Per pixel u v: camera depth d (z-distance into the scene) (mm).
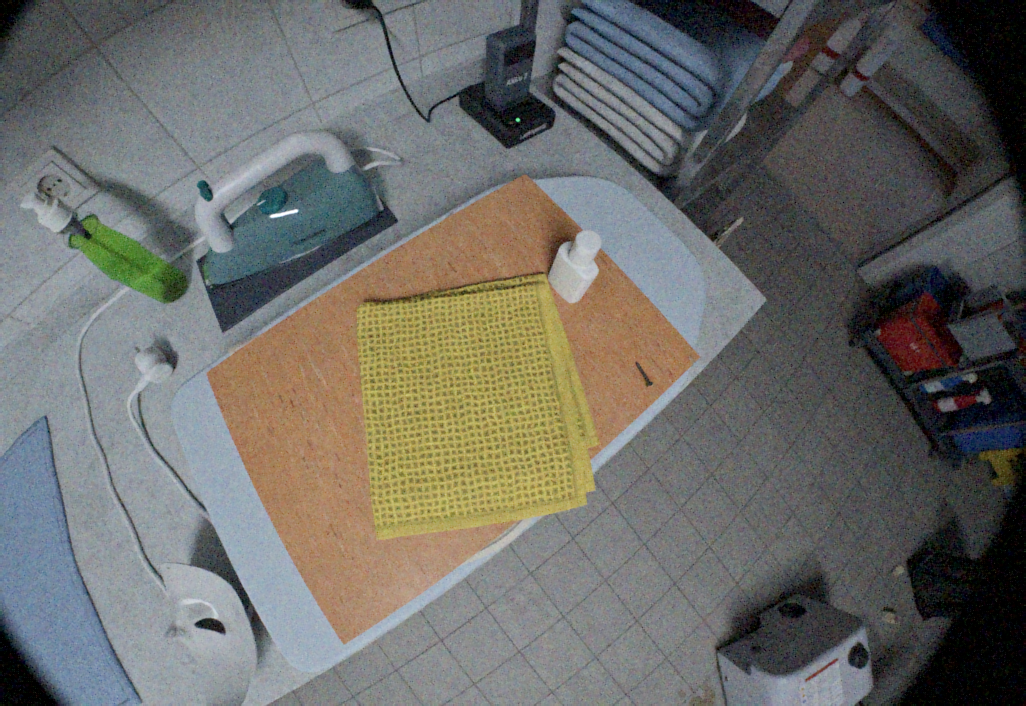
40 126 244
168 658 284
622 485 1195
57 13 187
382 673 966
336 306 340
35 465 345
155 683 270
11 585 282
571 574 1091
